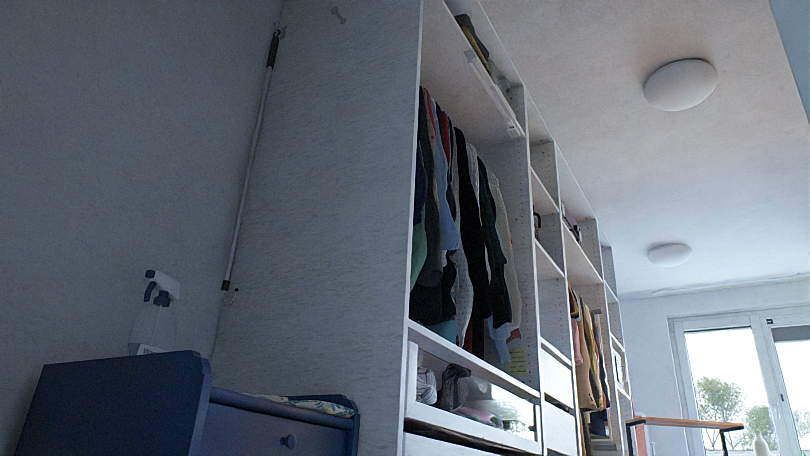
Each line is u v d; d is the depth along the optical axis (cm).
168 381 86.1
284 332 136.9
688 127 293.2
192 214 150.5
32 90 118.8
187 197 150.1
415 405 119.3
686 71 247.9
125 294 129.2
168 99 150.4
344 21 178.1
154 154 143.2
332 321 130.8
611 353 334.7
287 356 133.3
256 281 149.4
